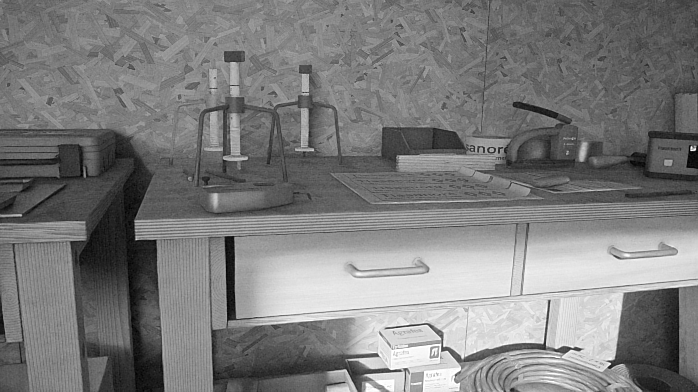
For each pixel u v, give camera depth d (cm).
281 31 134.7
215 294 79.5
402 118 147.2
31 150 100.2
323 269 83.1
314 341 153.4
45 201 82.2
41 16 120.6
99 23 124.0
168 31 128.1
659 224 98.2
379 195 91.1
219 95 116.9
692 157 116.2
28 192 86.4
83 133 109.8
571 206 89.7
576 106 160.4
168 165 119.8
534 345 173.5
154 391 144.4
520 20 150.5
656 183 112.8
